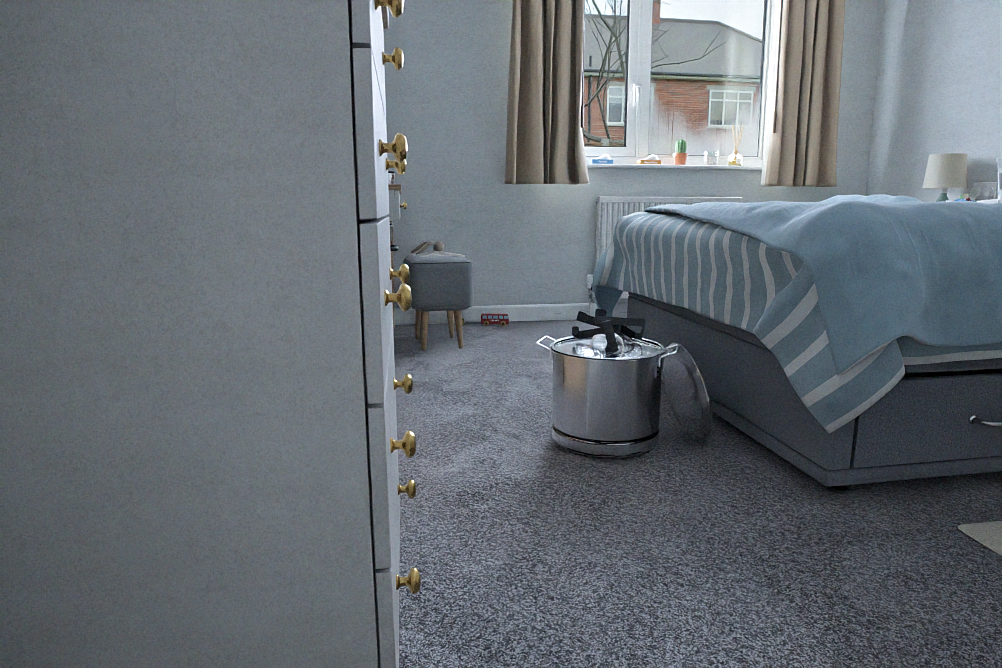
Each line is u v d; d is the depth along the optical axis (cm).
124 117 58.2
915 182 367.0
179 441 64.4
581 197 378.7
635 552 126.5
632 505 146.8
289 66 59.6
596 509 144.9
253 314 63.3
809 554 125.1
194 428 64.4
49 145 57.6
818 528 135.3
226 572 67.8
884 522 137.7
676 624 104.4
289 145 60.9
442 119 357.9
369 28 60.3
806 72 369.2
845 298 125.6
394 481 95.3
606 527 136.6
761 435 168.9
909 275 121.9
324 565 69.4
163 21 57.2
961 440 146.5
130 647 67.6
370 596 70.9
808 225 133.0
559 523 138.5
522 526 137.3
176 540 66.3
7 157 57.2
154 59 57.7
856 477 143.8
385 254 87.4
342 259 63.7
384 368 70.4
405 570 120.3
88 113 57.6
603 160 378.6
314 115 60.8
